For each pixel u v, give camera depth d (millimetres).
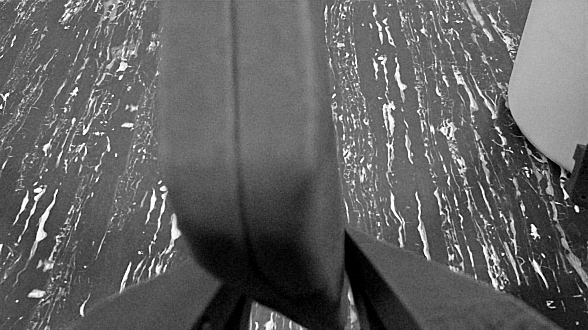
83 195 507
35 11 715
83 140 555
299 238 60
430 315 81
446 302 86
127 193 508
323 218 71
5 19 702
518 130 562
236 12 66
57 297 437
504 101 592
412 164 531
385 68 631
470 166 529
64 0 732
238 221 59
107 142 553
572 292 437
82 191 510
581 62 432
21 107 589
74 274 451
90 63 640
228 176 58
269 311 428
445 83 613
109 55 650
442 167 528
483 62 638
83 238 475
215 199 58
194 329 81
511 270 451
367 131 562
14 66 637
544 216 488
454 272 100
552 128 497
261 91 61
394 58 644
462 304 85
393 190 509
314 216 60
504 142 550
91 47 661
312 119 60
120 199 503
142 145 550
